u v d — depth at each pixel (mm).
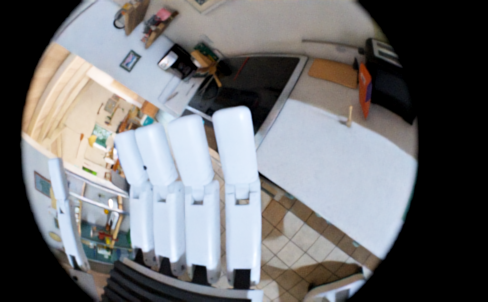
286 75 594
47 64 607
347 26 234
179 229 65
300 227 1005
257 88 684
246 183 60
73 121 4154
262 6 427
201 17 716
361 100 279
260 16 502
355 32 225
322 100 447
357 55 300
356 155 304
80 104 4151
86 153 5098
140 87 1343
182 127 55
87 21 570
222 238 1434
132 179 72
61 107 2528
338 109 391
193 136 56
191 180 62
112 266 1883
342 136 357
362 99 266
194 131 56
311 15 320
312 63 519
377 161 241
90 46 778
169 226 62
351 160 313
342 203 288
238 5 489
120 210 1362
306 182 394
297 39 510
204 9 601
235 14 570
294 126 496
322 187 352
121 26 881
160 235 61
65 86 1852
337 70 418
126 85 1242
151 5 690
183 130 55
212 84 992
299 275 757
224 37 850
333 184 331
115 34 893
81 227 1204
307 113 476
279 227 1128
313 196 361
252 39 723
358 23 176
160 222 64
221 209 1620
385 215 158
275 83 620
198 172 60
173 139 58
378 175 226
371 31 150
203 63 1178
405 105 130
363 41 225
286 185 435
